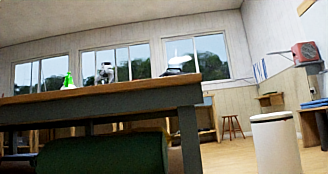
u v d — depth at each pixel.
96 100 0.742
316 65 1.995
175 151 1.699
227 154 2.232
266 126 1.065
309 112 1.965
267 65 3.372
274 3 2.810
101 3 3.688
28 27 4.100
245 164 1.666
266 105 3.410
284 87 2.868
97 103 0.739
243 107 3.923
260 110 3.879
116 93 0.740
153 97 0.724
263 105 3.415
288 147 1.004
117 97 0.737
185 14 4.431
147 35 4.436
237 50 4.172
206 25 4.353
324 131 1.637
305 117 1.960
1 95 4.505
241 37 4.222
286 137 1.016
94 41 4.533
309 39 2.118
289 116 1.052
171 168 1.081
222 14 4.372
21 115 0.760
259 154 1.100
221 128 3.882
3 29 3.976
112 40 4.493
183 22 4.419
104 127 4.104
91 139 0.898
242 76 4.051
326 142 1.615
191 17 4.426
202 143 3.529
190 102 0.708
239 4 4.211
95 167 0.802
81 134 4.119
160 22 4.472
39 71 4.578
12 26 3.937
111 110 0.729
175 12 4.307
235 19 4.319
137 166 0.801
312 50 1.956
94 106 0.738
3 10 3.341
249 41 4.081
